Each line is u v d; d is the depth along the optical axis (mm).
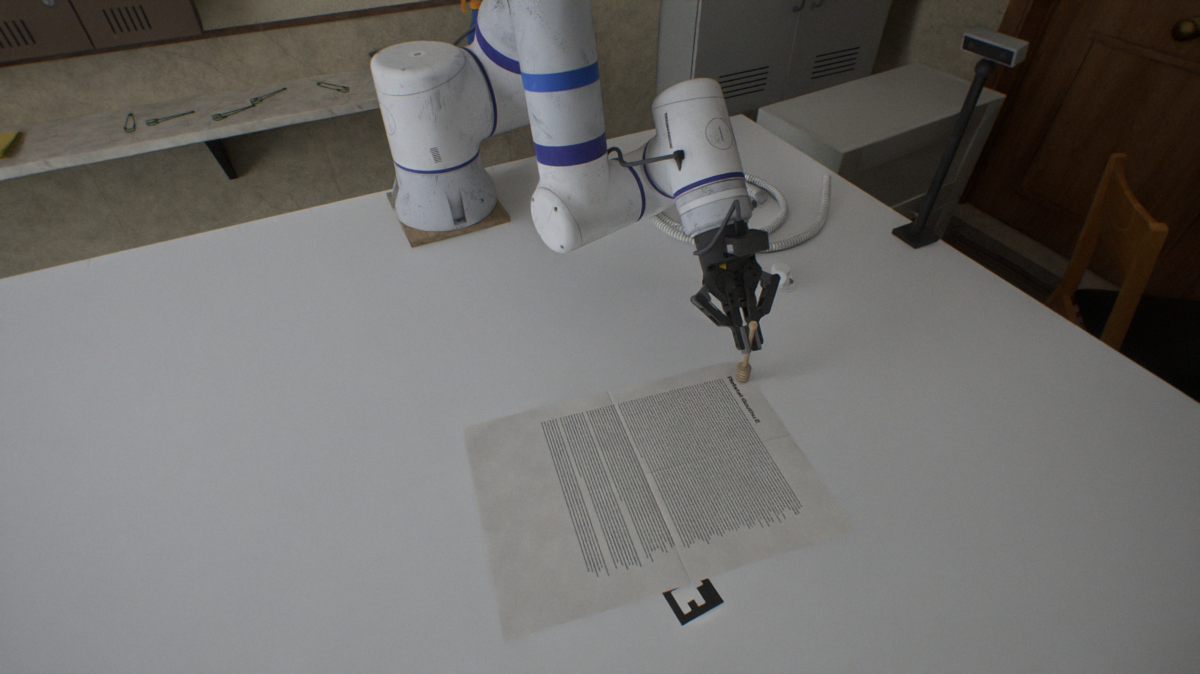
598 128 809
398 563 703
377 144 2183
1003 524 739
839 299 1042
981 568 700
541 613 662
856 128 1849
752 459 806
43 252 1910
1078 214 2563
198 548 715
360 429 841
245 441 826
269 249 1144
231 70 1848
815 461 805
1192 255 2266
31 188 1798
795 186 1313
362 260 1120
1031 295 2475
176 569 697
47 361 933
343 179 2203
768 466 798
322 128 2066
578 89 765
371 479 783
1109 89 2330
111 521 740
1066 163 2541
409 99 1008
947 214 2314
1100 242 2523
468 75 1052
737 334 851
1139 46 2204
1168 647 638
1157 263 2365
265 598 673
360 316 1009
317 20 1867
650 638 644
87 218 1909
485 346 959
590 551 713
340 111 1809
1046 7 2393
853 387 898
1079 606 669
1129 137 2322
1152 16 2151
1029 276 2557
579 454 811
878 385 901
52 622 654
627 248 1148
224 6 1749
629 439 829
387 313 1014
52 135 1655
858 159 1796
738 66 2386
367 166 2214
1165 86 2181
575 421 851
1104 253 2523
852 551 714
